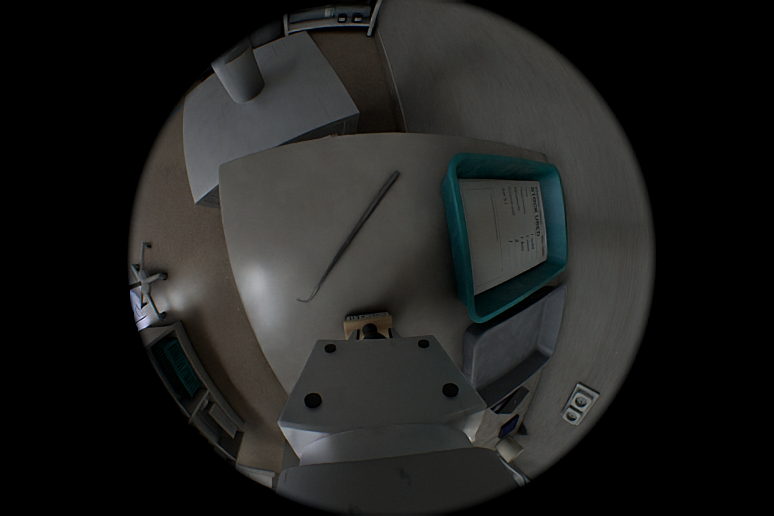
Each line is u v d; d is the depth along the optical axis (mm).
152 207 472
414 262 197
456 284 208
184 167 548
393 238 187
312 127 307
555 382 304
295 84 276
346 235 173
